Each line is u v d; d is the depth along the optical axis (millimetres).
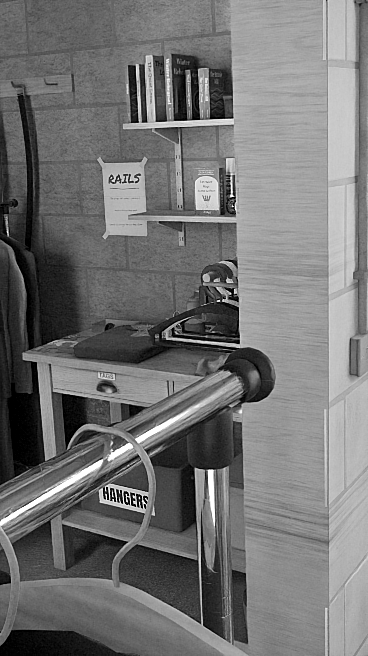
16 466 4132
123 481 3202
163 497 3118
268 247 1696
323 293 1654
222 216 3007
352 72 1665
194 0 3086
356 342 1770
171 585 3190
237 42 1634
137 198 3407
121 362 2948
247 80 1640
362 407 1888
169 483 3084
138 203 3410
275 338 1733
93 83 3400
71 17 3387
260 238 1701
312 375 1706
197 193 3084
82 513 3328
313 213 1629
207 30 3085
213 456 507
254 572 1891
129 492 3200
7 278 3380
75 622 460
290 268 1680
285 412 1758
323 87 1564
